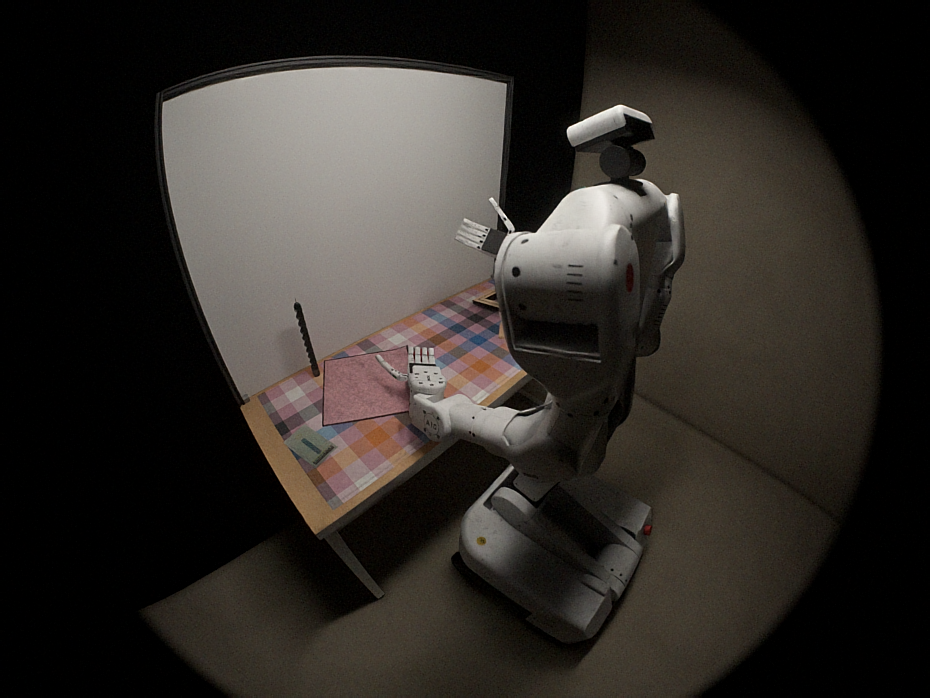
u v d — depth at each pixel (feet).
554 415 1.431
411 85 2.550
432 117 2.907
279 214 2.346
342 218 2.797
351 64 2.058
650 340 2.206
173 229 1.706
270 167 2.097
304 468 2.302
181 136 1.441
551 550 2.965
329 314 3.171
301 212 2.482
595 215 1.101
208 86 1.368
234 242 2.166
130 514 2.074
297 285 2.769
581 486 3.576
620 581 2.663
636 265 1.070
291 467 2.299
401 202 3.183
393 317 3.848
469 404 2.235
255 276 2.429
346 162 2.548
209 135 1.607
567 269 0.998
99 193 1.124
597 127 1.253
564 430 1.405
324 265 2.887
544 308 1.119
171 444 2.406
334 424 2.657
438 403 2.249
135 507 2.133
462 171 3.556
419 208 3.385
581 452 1.469
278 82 1.752
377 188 2.906
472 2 2.415
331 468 2.327
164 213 1.591
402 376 2.772
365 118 2.443
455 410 2.182
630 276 1.019
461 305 4.249
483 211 4.137
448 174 3.435
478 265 4.578
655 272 2.011
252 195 2.102
